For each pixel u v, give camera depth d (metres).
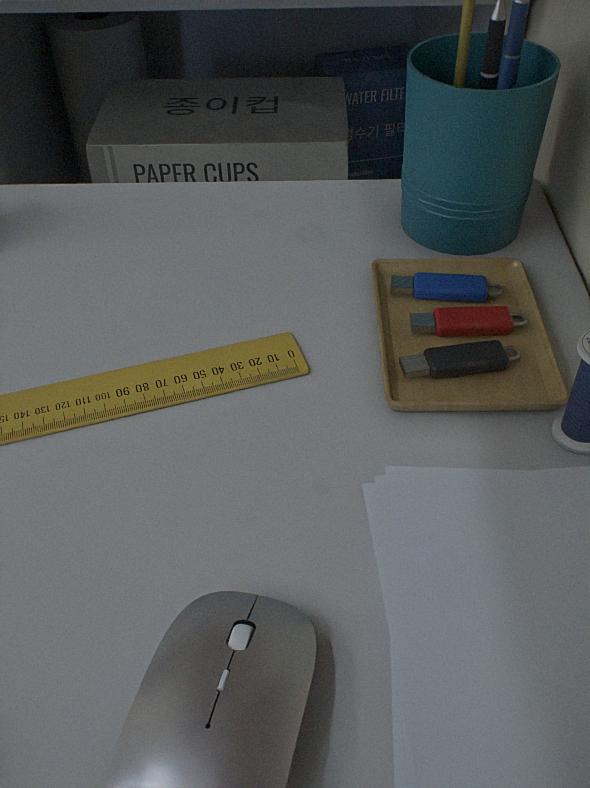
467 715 0.268
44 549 0.329
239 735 0.247
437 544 0.319
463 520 0.327
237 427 0.378
